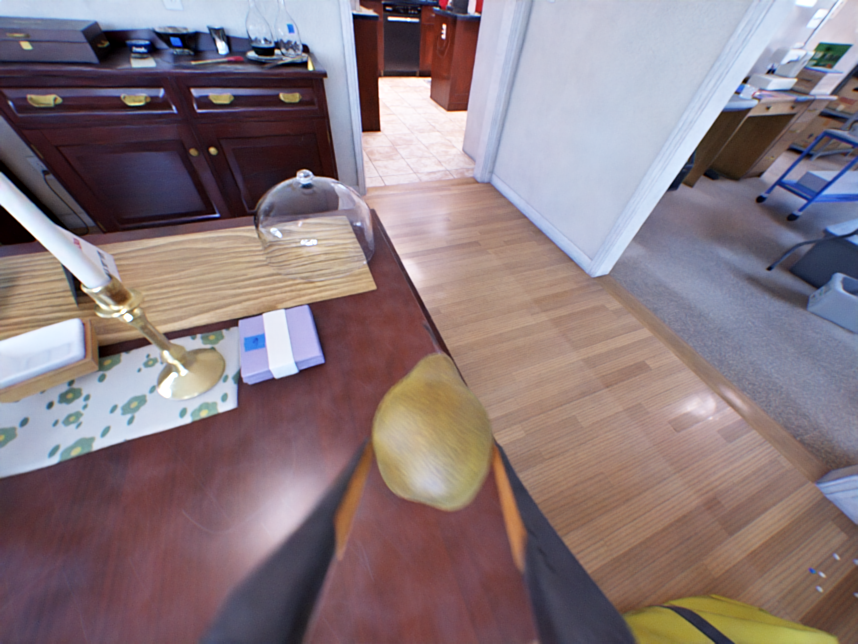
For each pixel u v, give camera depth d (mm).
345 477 152
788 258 2301
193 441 422
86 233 1832
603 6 1513
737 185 3166
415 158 2957
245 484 393
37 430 414
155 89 1276
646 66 1403
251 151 1555
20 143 1536
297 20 1578
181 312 564
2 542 338
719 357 1599
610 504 1098
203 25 1475
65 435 412
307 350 498
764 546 1051
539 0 1840
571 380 1431
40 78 1141
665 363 1543
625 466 1191
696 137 1354
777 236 2514
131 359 493
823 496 1177
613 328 1675
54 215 1743
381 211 2274
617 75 1529
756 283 2058
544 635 97
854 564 1037
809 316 1876
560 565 108
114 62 1235
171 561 339
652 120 1433
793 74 2687
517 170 2385
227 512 372
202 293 599
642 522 1069
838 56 3550
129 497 374
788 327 1795
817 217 2815
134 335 524
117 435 417
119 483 382
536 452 1199
